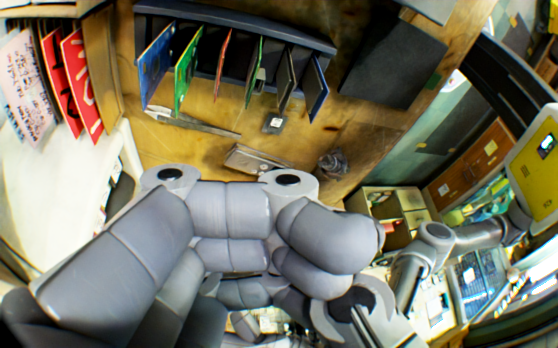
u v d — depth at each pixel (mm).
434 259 306
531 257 1724
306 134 292
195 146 285
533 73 448
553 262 1139
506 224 364
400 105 263
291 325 1257
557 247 1232
